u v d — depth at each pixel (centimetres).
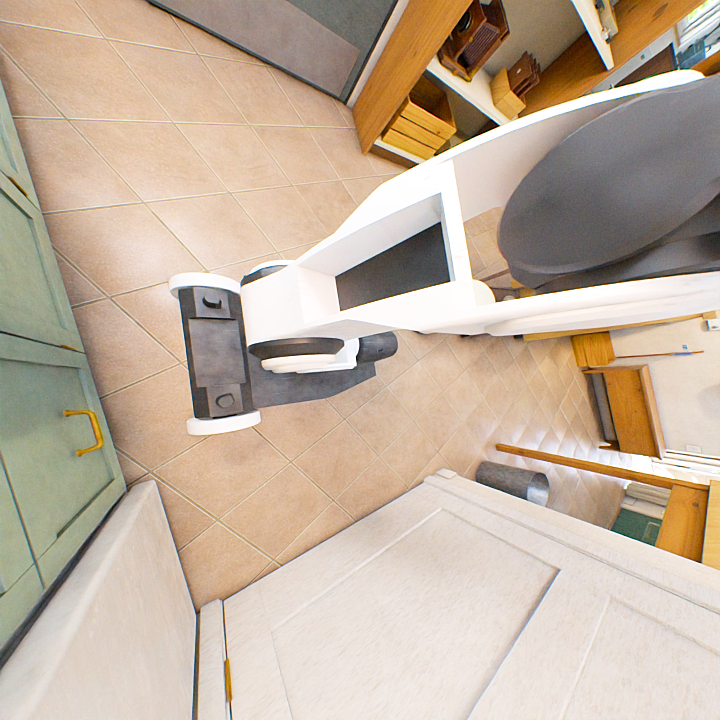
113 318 71.0
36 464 35.8
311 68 109.3
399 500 115.4
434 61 96.0
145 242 76.8
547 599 62.9
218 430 65.0
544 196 15.2
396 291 23.9
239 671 57.8
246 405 68.9
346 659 57.7
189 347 64.4
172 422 75.7
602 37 96.2
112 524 47.1
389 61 104.6
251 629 67.0
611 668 49.3
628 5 99.5
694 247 12.3
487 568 75.1
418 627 62.1
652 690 45.6
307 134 112.9
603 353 246.9
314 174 112.7
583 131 13.4
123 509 52.6
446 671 52.8
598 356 250.6
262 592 77.9
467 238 176.1
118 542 41.2
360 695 51.2
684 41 356.9
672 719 42.0
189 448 77.4
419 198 17.6
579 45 112.3
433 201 17.8
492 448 165.2
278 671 56.6
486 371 171.1
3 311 36.8
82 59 73.3
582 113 14.2
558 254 14.9
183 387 78.1
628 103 12.0
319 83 115.6
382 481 114.9
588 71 112.0
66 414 44.6
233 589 79.5
